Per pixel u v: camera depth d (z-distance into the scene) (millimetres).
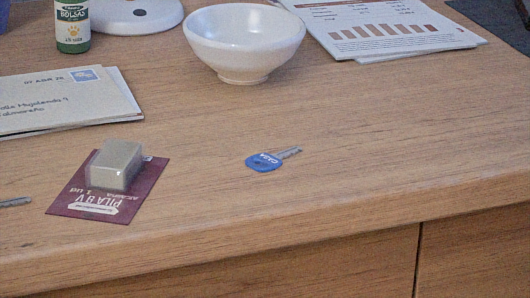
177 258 823
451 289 982
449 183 892
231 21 1084
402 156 924
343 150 930
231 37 1082
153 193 856
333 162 911
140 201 842
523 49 1142
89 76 1024
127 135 941
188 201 847
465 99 1029
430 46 1126
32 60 1076
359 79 1061
